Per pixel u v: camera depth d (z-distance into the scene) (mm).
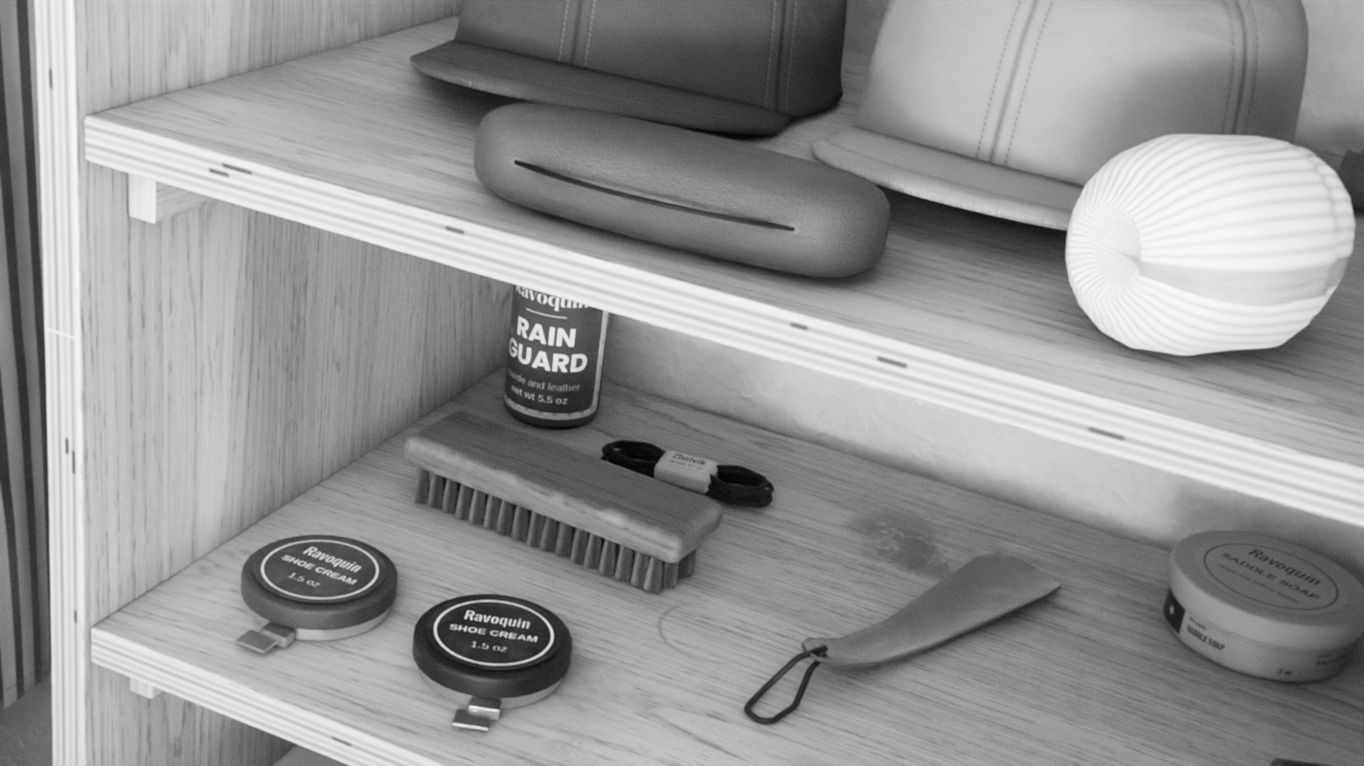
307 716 765
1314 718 861
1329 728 855
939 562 956
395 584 838
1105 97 701
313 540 860
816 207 607
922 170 686
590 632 850
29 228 1034
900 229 701
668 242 631
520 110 649
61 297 738
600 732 776
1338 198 589
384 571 841
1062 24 700
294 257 872
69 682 816
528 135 637
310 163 687
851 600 908
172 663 789
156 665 794
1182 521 1017
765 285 623
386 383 993
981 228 715
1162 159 578
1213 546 934
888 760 784
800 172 619
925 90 737
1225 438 553
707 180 616
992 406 582
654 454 1016
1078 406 569
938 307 624
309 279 890
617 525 879
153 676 797
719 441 1063
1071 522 1021
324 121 740
